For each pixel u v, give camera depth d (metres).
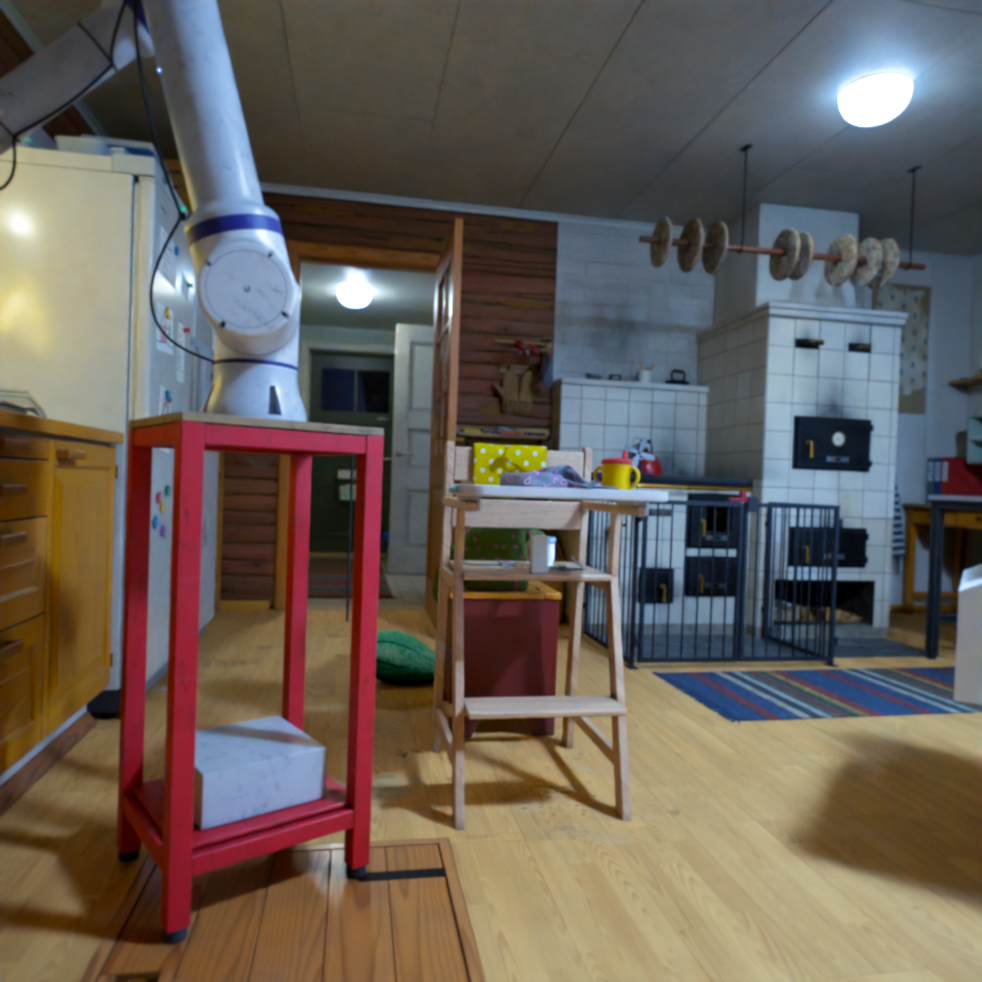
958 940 1.295
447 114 3.311
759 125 3.311
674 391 4.503
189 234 1.198
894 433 4.038
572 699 1.770
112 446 2.244
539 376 4.298
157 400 2.360
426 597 4.294
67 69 1.271
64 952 1.179
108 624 2.206
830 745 2.281
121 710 1.463
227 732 1.503
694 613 3.954
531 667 2.265
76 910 1.292
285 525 4.227
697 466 4.541
